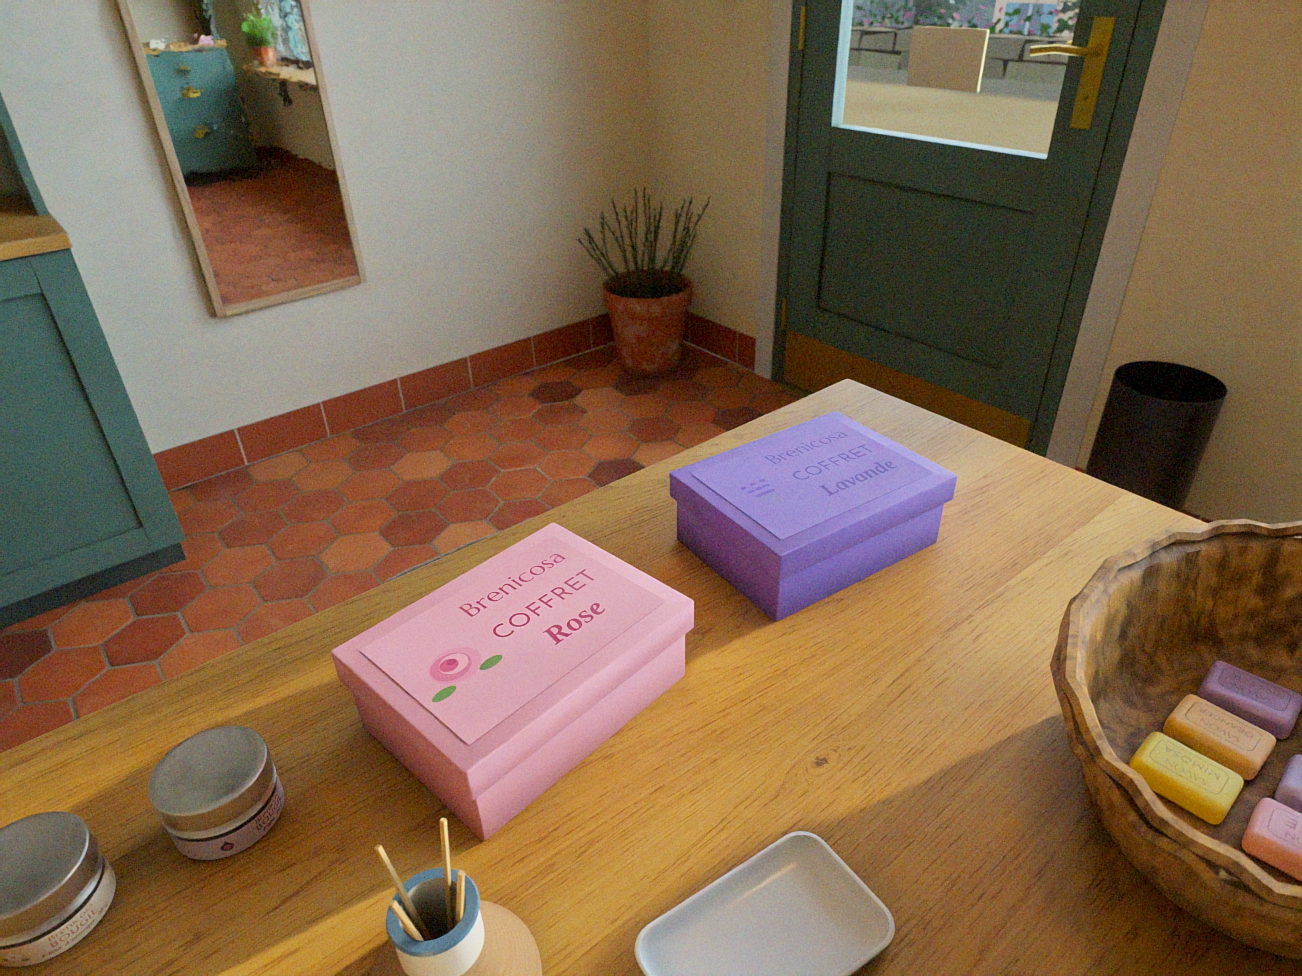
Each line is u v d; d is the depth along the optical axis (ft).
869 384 8.284
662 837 1.707
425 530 7.109
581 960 1.503
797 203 8.176
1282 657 2.021
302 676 2.118
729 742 1.905
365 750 1.915
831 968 1.467
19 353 5.402
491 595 1.991
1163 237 5.797
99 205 6.526
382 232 8.012
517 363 9.613
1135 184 5.797
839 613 2.261
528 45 8.167
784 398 8.991
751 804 1.766
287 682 2.102
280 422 8.142
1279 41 4.944
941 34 6.542
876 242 7.673
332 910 1.595
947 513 2.641
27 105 6.019
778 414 3.227
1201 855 1.302
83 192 6.429
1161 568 1.960
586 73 8.677
